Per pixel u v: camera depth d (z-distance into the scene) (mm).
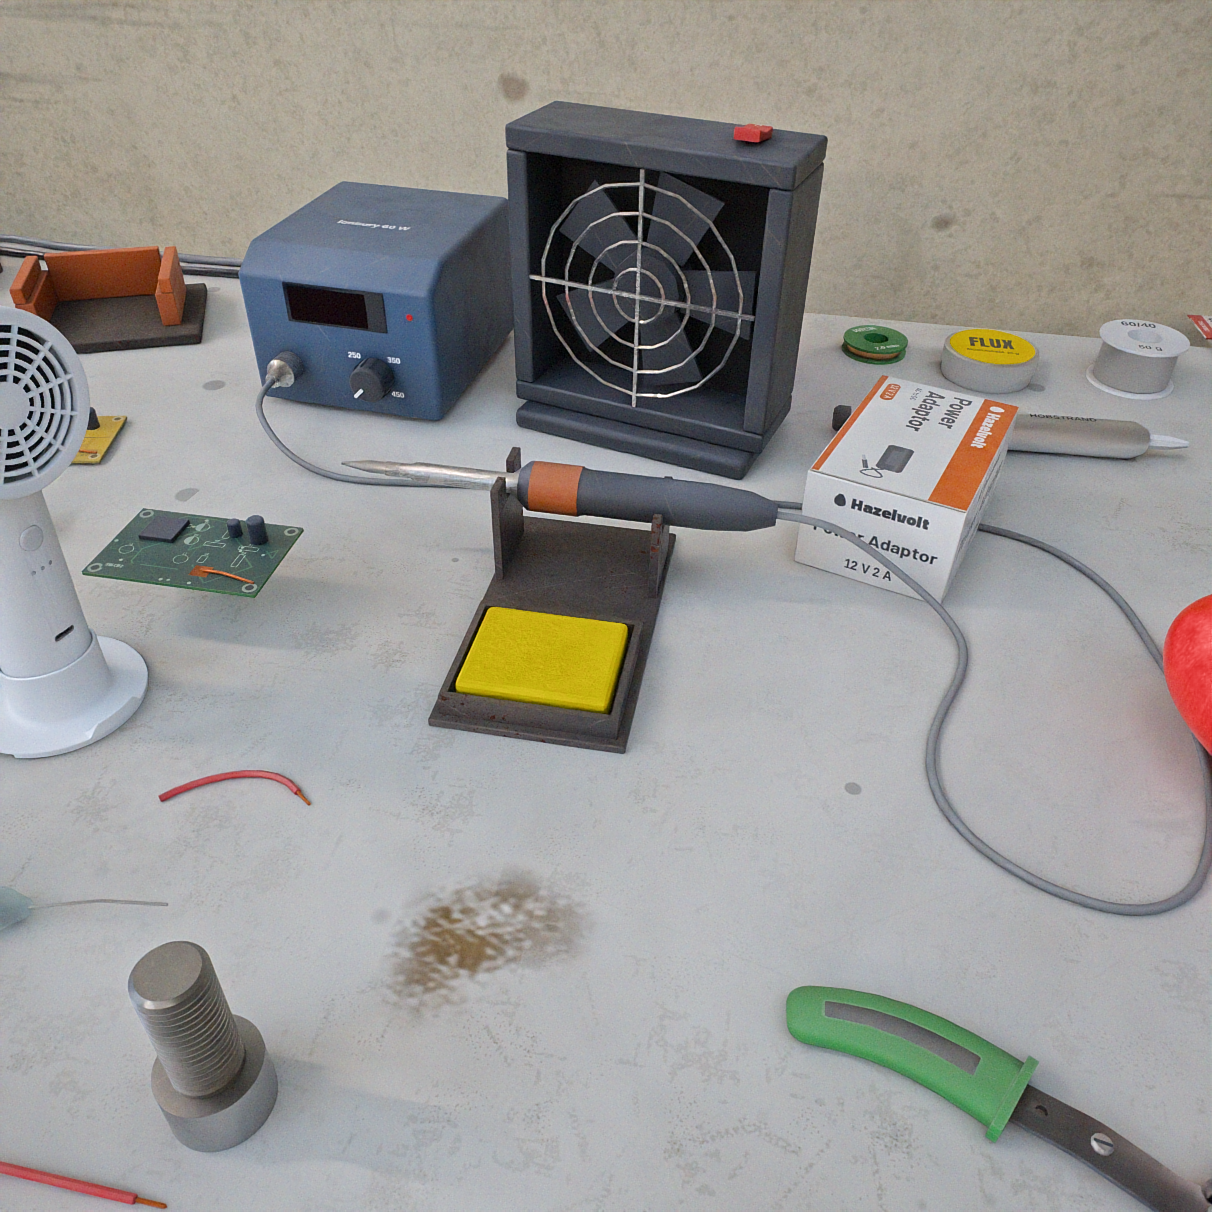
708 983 330
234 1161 286
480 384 649
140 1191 280
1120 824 383
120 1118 295
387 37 734
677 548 515
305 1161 286
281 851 368
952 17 664
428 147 776
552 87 734
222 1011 269
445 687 414
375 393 583
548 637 434
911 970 335
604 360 616
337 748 407
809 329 721
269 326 592
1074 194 715
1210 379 669
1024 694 436
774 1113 298
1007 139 701
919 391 536
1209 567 509
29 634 382
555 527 521
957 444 494
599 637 435
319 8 731
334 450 584
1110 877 364
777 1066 309
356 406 610
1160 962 338
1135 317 757
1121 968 336
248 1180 282
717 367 543
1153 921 350
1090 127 688
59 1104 297
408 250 572
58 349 337
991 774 401
